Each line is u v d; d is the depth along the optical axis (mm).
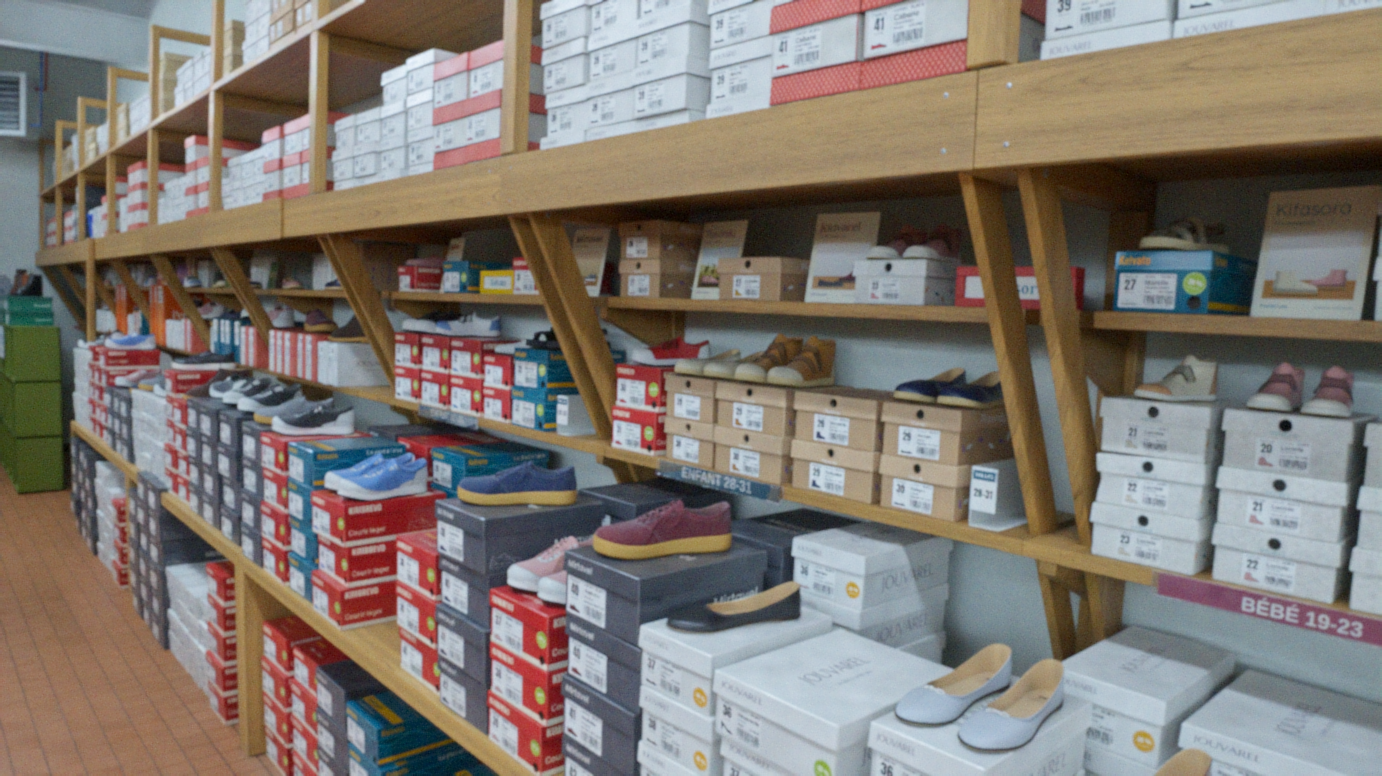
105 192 7374
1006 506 1755
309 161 3208
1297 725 1278
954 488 1677
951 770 1150
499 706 1975
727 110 1753
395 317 4058
